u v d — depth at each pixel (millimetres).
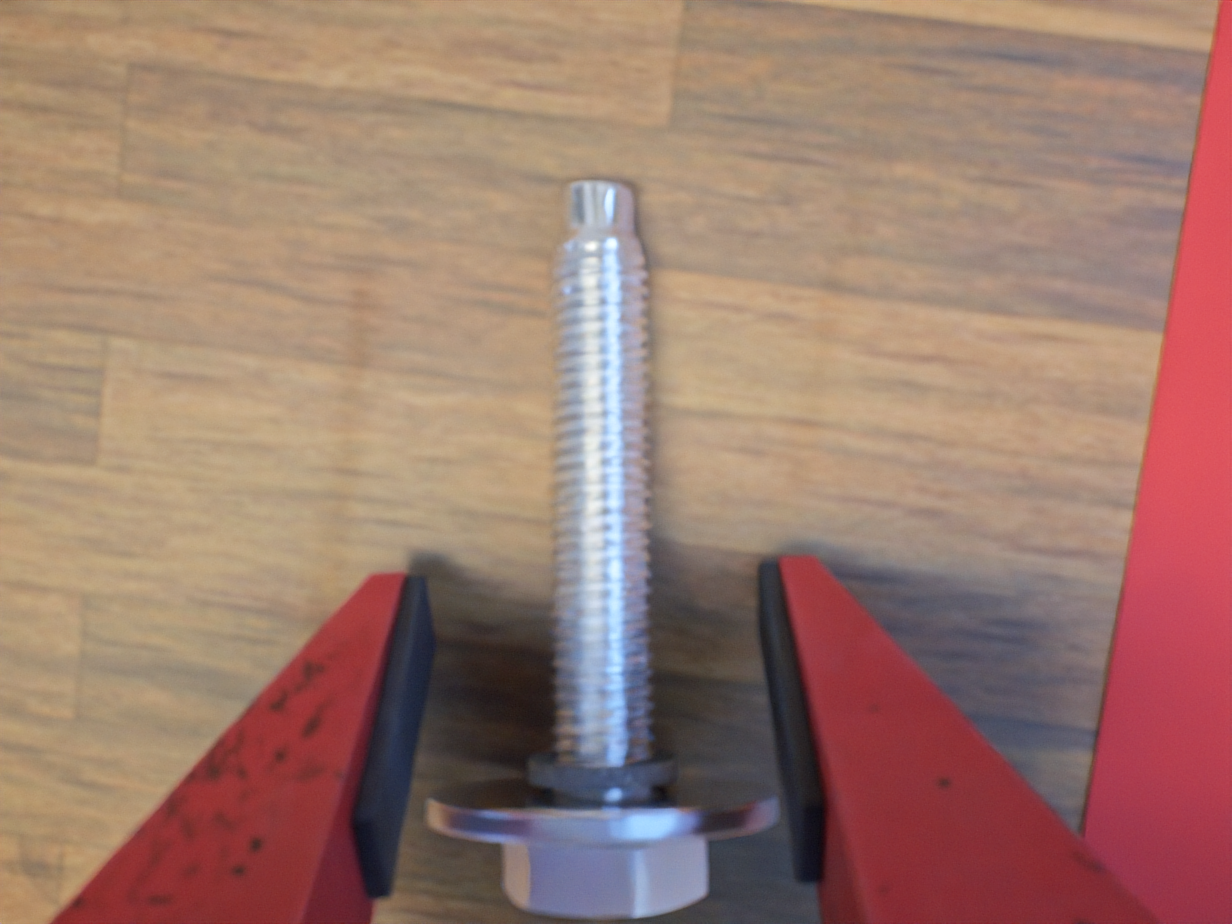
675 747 134
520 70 127
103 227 130
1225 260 126
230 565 133
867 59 126
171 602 134
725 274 128
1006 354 128
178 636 134
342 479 132
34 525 134
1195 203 126
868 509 130
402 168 129
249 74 128
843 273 128
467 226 129
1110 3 124
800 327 129
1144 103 125
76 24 128
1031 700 132
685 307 129
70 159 130
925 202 127
